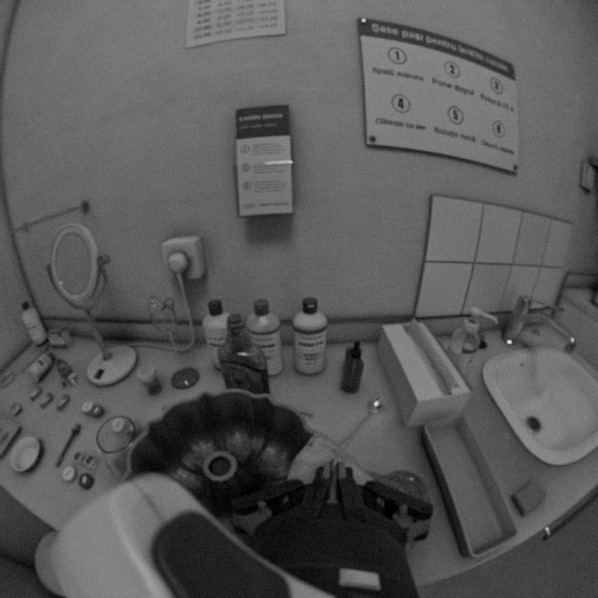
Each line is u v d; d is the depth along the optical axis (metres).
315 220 0.498
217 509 0.248
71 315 0.632
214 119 0.405
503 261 0.502
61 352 0.564
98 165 0.434
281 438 0.354
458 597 0.297
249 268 0.549
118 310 0.613
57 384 0.445
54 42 0.237
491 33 0.240
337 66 0.349
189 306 0.598
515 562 0.311
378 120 0.391
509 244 0.480
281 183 0.427
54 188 0.448
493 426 0.328
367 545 0.058
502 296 0.551
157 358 0.571
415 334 0.503
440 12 0.245
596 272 0.491
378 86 0.357
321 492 0.128
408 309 0.585
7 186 0.422
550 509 0.143
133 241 0.522
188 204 0.485
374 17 0.282
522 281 0.523
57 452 0.284
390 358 0.481
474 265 0.513
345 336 0.607
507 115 0.337
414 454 0.323
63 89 0.323
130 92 0.361
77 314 0.629
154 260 0.544
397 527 0.086
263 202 0.440
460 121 0.368
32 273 0.565
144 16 0.265
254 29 0.309
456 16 0.240
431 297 0.556
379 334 0.603
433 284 0.541
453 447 0.314
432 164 0.428
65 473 0.246
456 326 0.590
